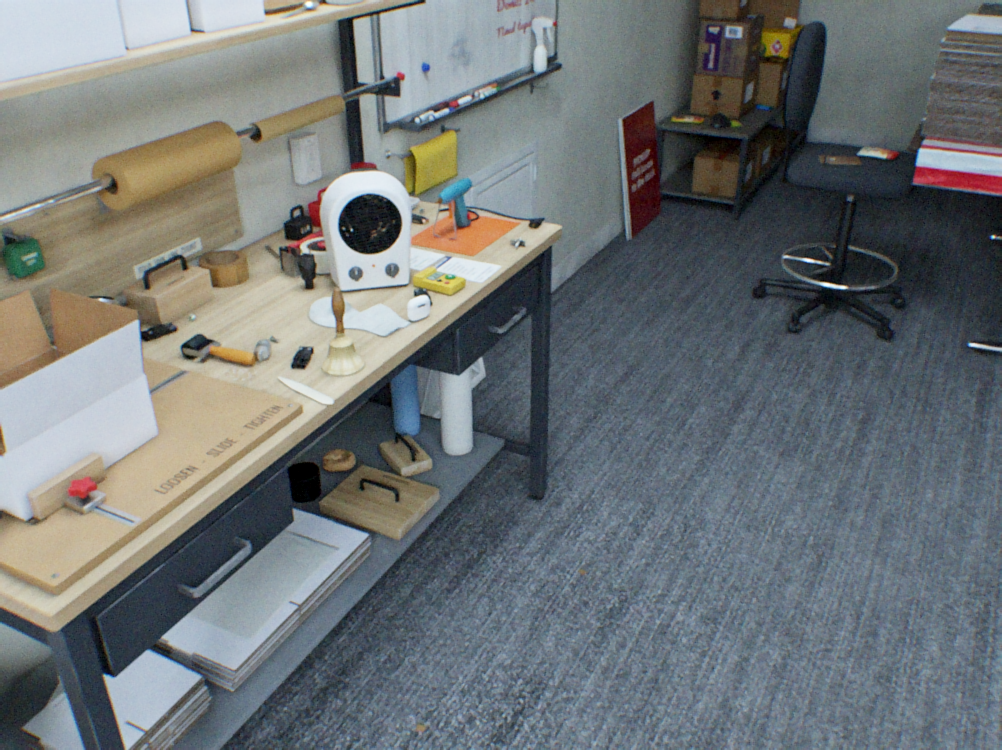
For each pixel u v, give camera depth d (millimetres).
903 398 3326
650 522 2728
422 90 2848
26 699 1931
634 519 2740
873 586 2484
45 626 1221
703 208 5092
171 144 1801
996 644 2300
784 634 2336
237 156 1936
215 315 1976
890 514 2751
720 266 4386
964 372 3486
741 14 4848
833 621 2373
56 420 1348
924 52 5683
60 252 1835
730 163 4873
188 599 1484
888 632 2338
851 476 2918
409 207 2040
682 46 5031
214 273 2085
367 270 2056
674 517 2747
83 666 1302
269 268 2196
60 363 1315
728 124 4838
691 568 2552
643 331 3804
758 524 2715
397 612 2415
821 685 2193
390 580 2521
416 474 2615
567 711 2133
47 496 1342
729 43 4814
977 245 4588
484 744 2056
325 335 1890
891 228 4802
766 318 3899
